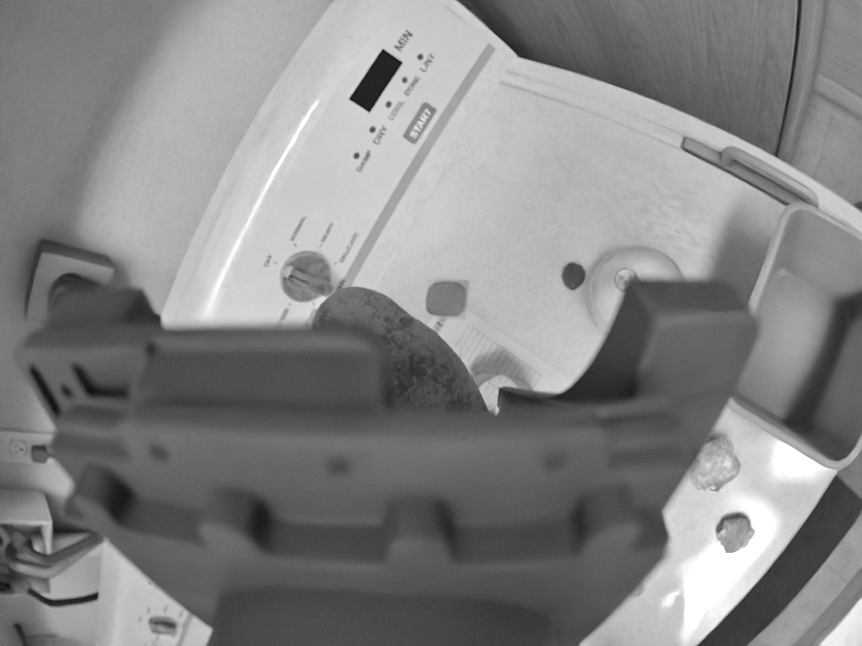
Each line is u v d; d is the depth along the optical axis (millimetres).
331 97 439
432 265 532
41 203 405
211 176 584
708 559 332
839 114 930
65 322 55
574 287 419
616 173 434
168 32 415
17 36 261
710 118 586
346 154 477
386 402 55
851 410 228
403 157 510
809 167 1002
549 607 54
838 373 281
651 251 351
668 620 337
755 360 341
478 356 486
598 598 54
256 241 471
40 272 412
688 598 333
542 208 472
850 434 214
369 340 51
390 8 417
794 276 327
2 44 250
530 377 453
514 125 502
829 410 271
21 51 278
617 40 553
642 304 58
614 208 431
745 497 327
